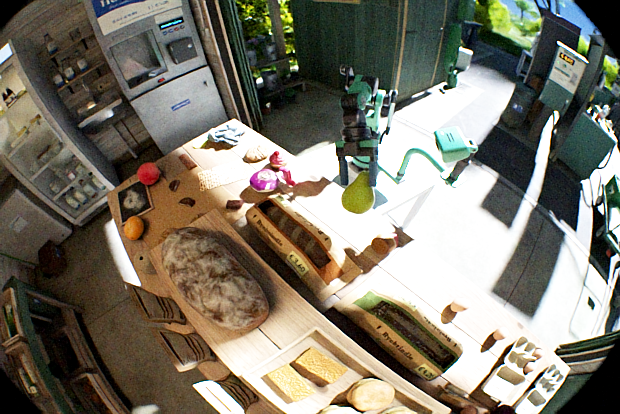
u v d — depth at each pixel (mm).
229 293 335
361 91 439
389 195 920
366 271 607
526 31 12257
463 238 1440
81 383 720
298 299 403
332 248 576
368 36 1868
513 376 316
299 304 397
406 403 248
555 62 1091
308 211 742
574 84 1046
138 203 807
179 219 753
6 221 1004
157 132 1727
